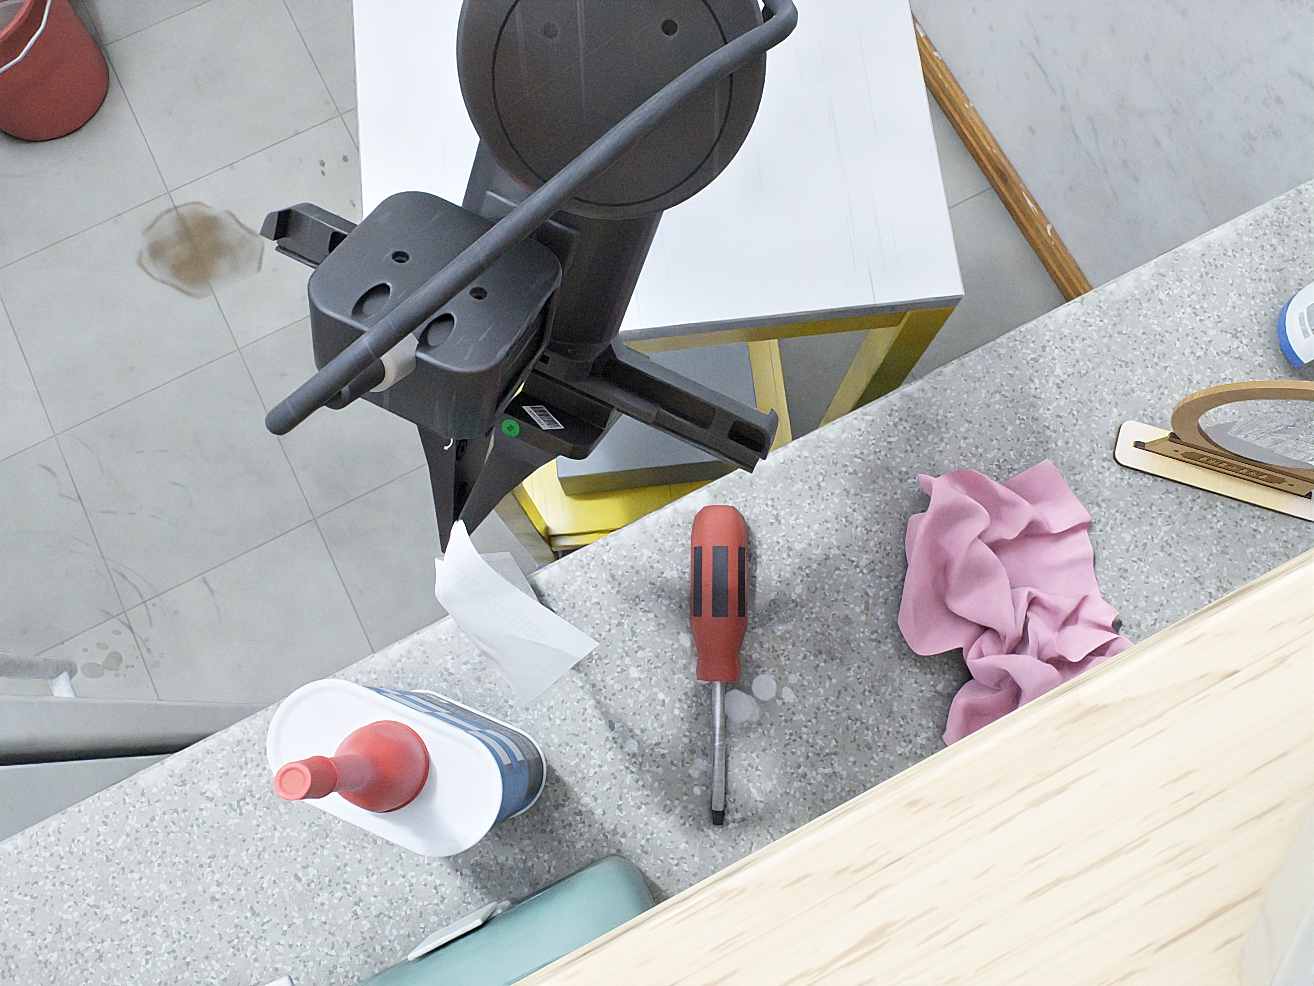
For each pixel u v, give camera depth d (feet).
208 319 5.296
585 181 0.577
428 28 2.176
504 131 0.687
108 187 5.471
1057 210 5.049
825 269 2.043
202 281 5.344
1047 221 5.160
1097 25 4.190
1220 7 3.584
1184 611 1.976
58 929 1.871
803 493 2.037
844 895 0.638
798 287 2.035
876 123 2.114
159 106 5.577
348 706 1.427
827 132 2.111
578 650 1.203
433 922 1.866
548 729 1.940
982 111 5.254
